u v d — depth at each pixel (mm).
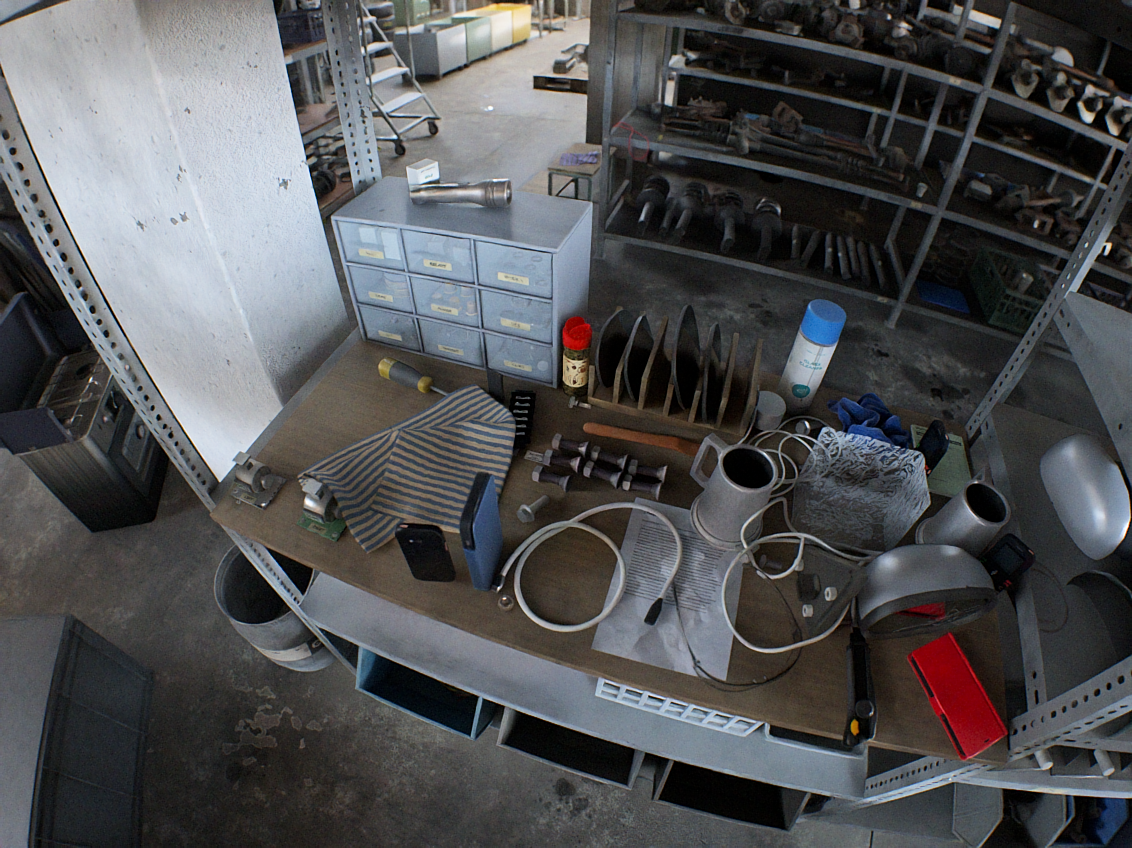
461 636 1074
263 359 920
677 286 2787
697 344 950
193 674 1366
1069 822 881
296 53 2527
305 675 1406
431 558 644
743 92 3955
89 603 1473
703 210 2848
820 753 901
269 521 746
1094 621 556
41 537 1624
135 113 603
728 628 656
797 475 823
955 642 611
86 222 817
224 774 1182
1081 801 877
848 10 2781
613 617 668
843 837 1116
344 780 1215
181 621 1477
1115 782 572
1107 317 628
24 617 1016
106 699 1097
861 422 873
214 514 748
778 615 667
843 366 2390
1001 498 651
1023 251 3444
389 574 700
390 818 1159
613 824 1174
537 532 742
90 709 1021
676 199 3061
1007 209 2130
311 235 953
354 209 852
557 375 931
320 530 736
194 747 1219
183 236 752
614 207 2949
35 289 2020
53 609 1436
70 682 980
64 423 1435
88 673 1059
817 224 3399
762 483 733
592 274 2843
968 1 1872
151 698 1284
